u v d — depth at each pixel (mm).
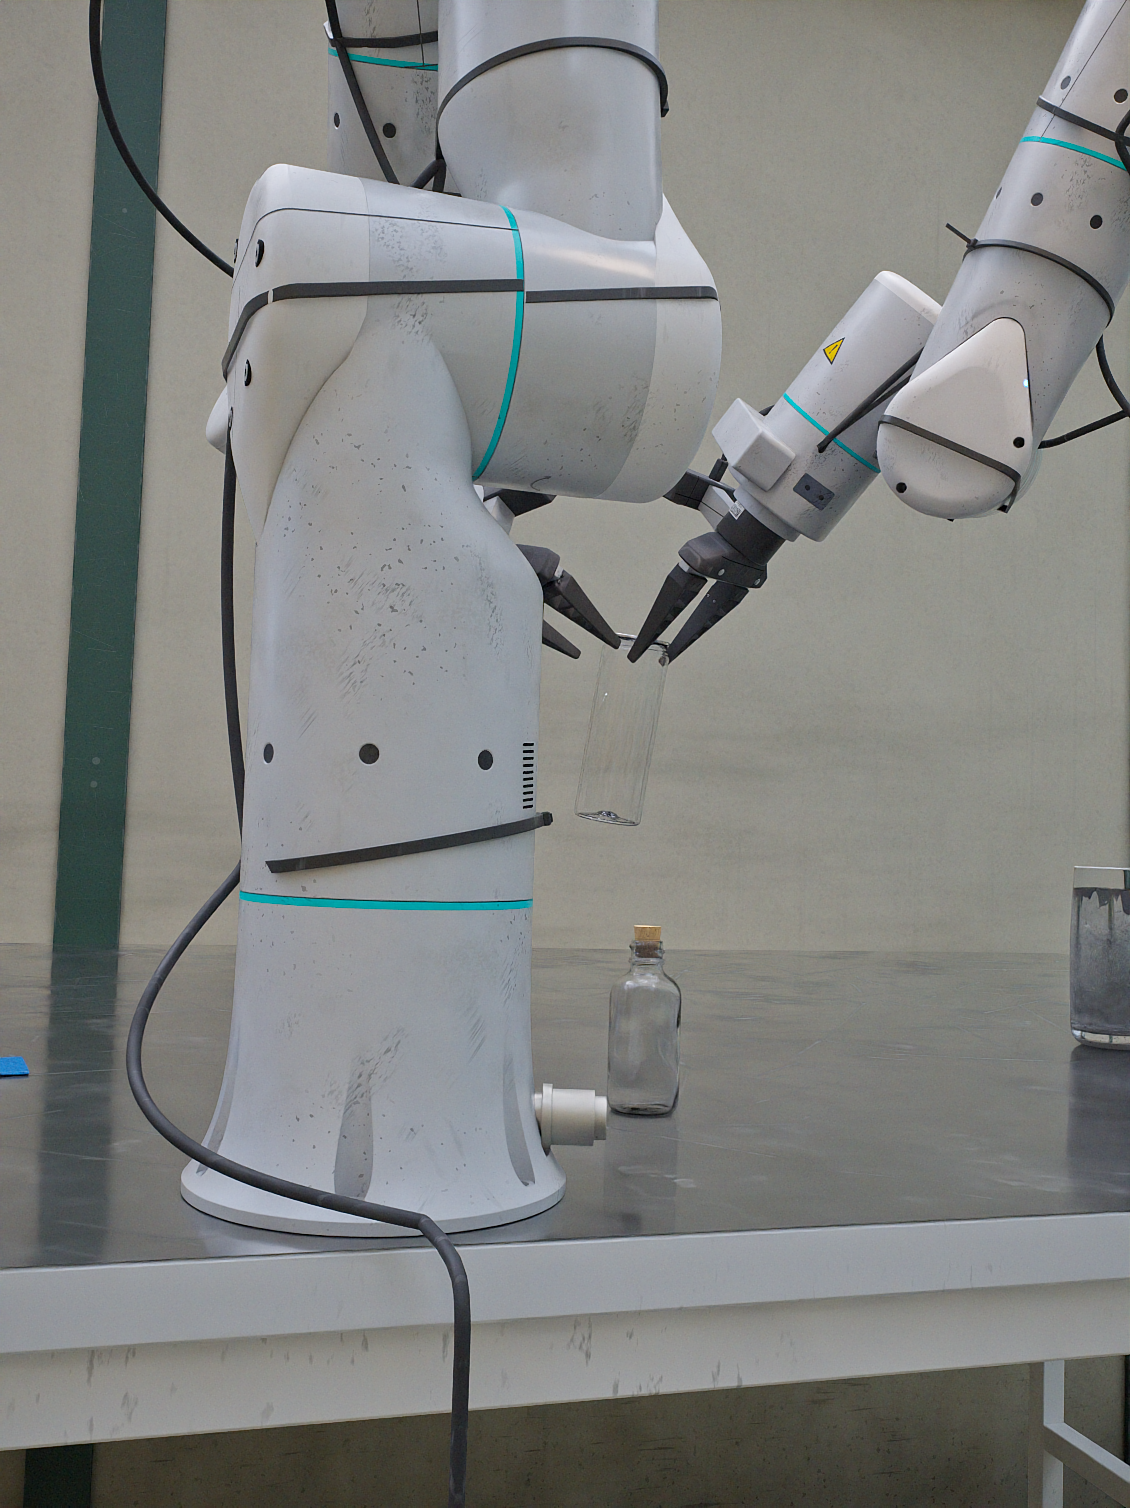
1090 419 2239
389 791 541
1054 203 881
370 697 542
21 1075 815
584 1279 522
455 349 562
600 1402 1954
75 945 1672
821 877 2079
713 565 1096
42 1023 1025
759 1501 2009
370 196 561
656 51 644
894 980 1572
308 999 539
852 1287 552
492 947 559
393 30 772
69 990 1229
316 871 542
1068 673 2207
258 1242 503
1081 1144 720
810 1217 562
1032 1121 777
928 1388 2087
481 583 558
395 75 783
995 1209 584
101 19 1863
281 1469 1838
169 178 1877
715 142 2089
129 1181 583
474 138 623
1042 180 885
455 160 641
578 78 604
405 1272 503
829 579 2105
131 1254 484
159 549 1851
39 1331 468
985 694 2166
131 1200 553
